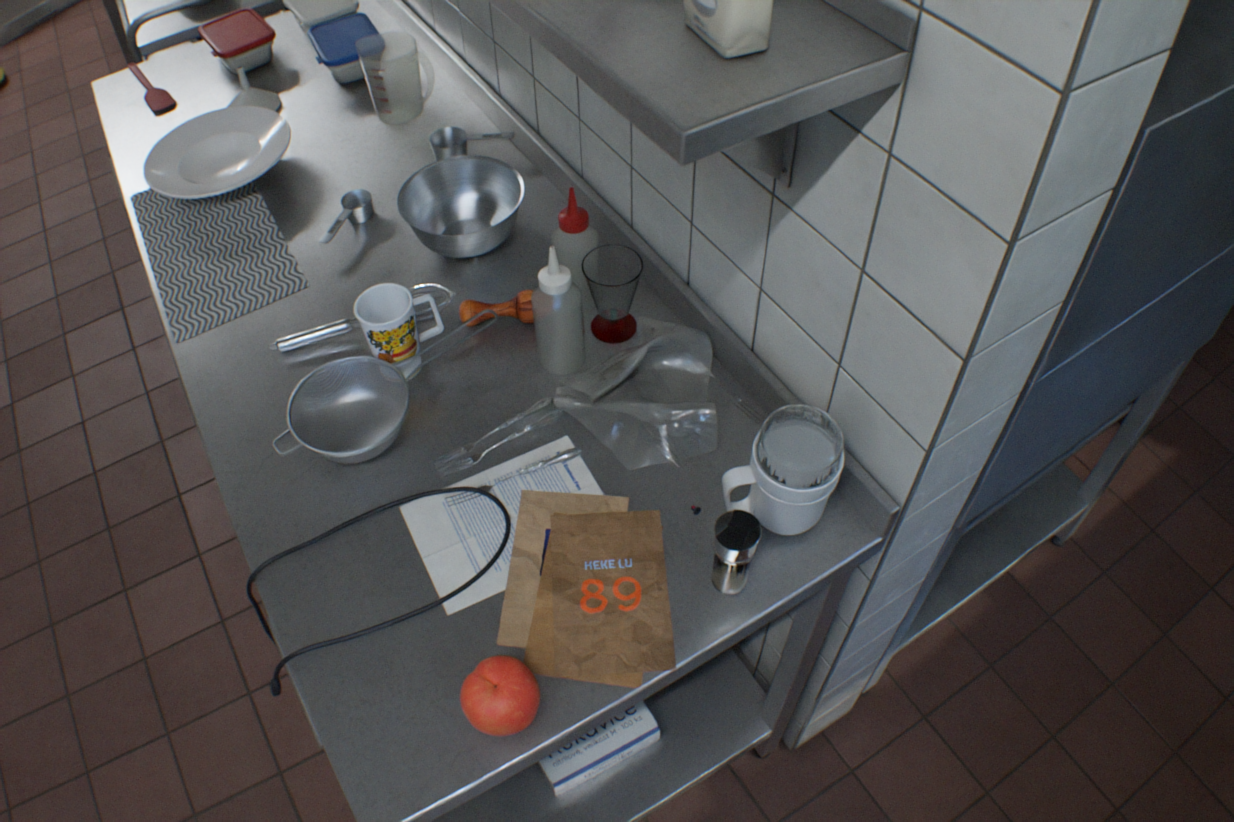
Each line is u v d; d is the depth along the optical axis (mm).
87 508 2181
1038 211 721
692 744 1579
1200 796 1609
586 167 1442
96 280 2757
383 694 973
